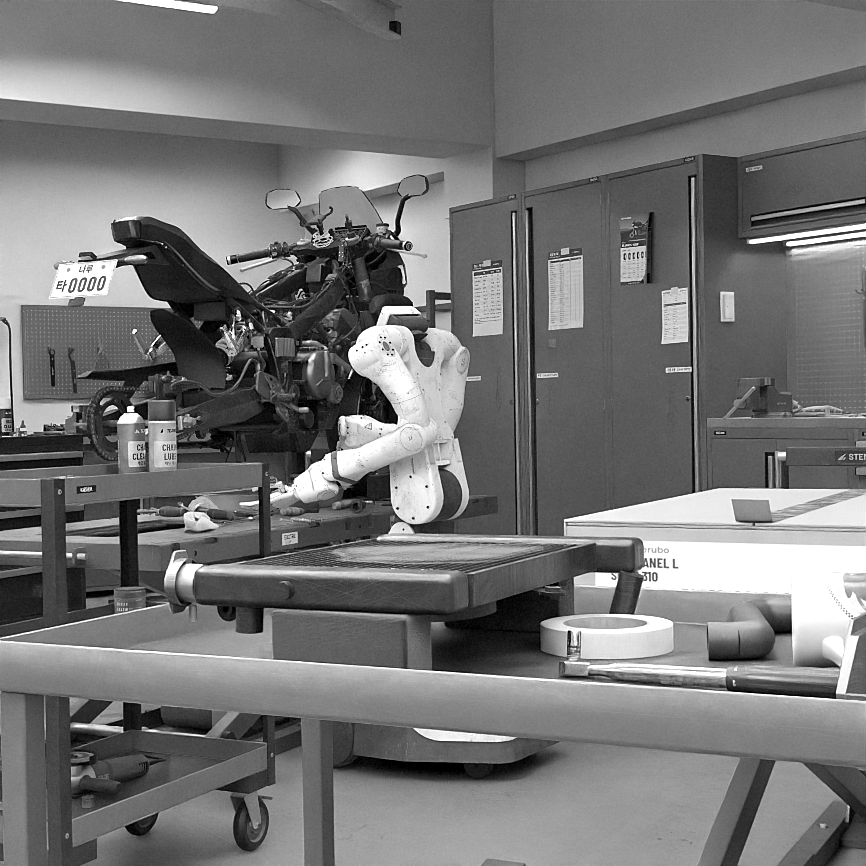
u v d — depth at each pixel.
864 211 5.634
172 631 1.557
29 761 1.320
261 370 4.845
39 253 8.922
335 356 5.148
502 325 7.246
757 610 1.439
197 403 4.851
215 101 6.913
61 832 2.896
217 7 6.115
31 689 1.302
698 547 1.973
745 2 6.258
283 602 1.285
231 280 4.739
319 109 7.206
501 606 1.553
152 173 9.303
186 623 1.579
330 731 1.783
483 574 1.267
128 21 6.683
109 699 1.267
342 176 9.081
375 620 1.240
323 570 1.275
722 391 6.146
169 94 6.791
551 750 4.547
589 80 7.116
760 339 6.260
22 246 8.867
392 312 4.455
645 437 6.407
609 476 6.615
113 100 6.648
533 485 7.092
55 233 8.974
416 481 4.358
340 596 1.260
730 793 2.777
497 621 1.555
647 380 6.387
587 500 6.743
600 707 1.071
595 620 1.470
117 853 3.561
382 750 4.219
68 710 2.916
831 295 6.127
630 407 6.483
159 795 3.178
